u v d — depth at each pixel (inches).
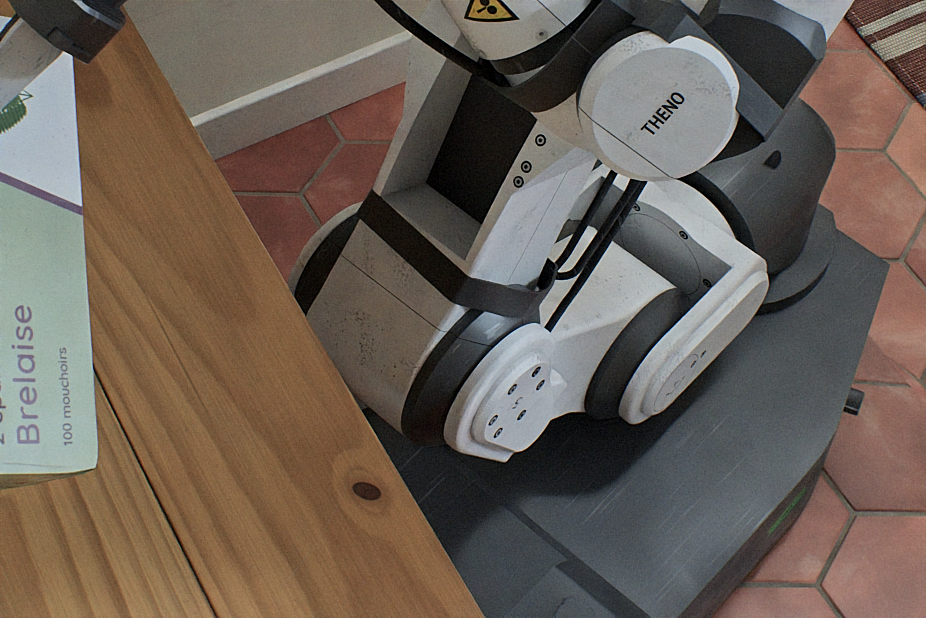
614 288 60.47
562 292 58.63
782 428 65.53
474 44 33.01
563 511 63.45
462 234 48.24
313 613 36.50
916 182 81.20
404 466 63.66
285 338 40.77
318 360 40.39
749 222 63.69
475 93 48.50
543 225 48.84
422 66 47.16
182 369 40.25
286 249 78.95
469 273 46.99
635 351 60.05
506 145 48.19
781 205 64.69
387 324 48.42
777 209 64.57
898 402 73.82
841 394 66.43
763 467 64.51
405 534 37.63
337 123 83.54
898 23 87.14
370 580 36.96
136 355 40.48
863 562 69.22
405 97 47.49
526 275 50.03
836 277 69.81
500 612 60.09
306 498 38.18
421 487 63.13
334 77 82.06
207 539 37.56
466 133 48.93
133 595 36.75
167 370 40.23
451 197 49.64
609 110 31.79
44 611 36.51
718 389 66.61
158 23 74.24
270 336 40.80
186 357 40.45
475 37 32.74
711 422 65.72
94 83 45.70
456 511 62.52
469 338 47.85
